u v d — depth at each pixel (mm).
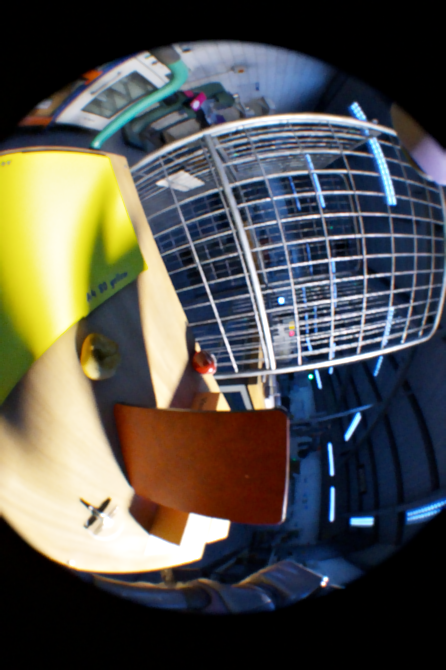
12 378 64
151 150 1498
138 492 144
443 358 1182
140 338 241
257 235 2898
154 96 90
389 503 1284
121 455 158
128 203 228
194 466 129
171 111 912
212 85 582
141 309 251
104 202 163
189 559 144
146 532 122
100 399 158
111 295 181
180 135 1769
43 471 64
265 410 121
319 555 1262
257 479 110
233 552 1640
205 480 123
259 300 438
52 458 80
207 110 879
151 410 151
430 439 1043
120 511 114
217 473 121
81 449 114
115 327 200
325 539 2636
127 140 1005
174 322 332
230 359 3349
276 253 10968
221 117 1255
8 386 59
